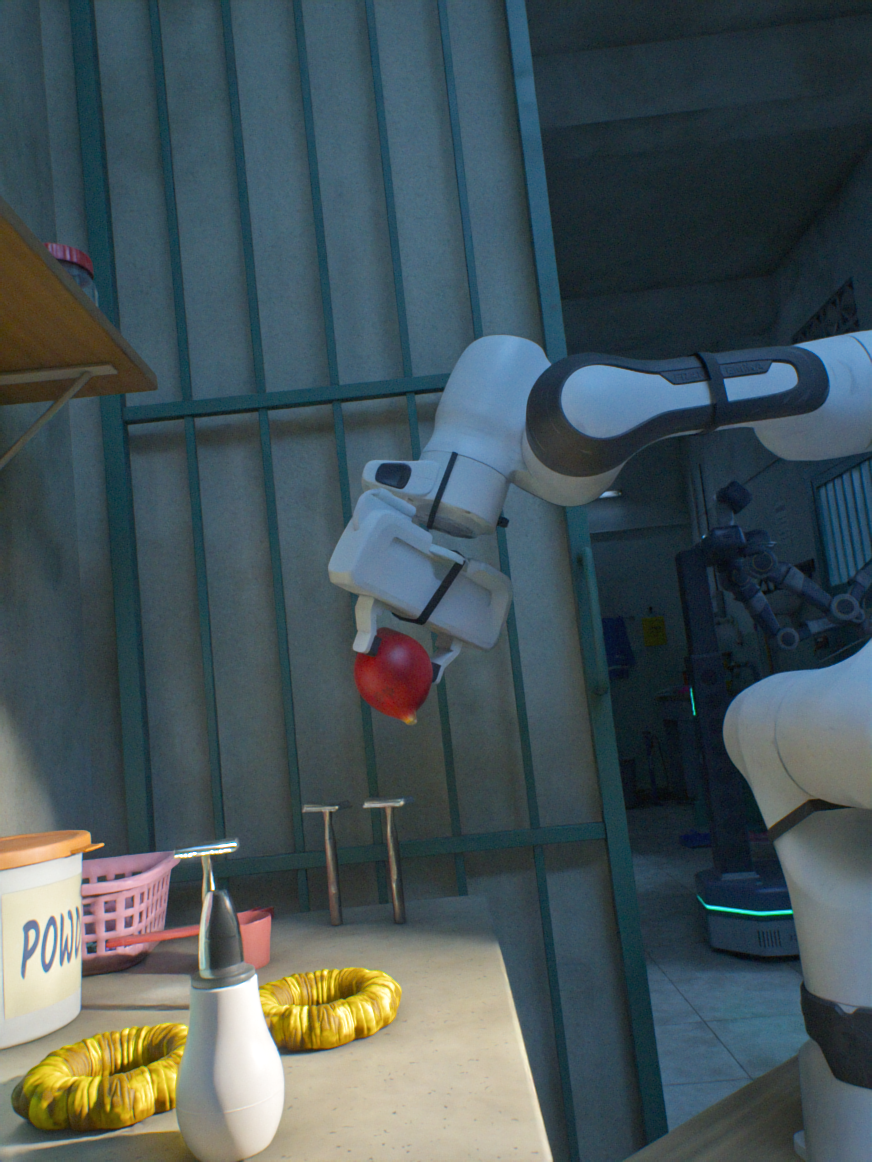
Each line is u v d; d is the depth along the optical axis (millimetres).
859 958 707
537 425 771
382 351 1212
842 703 689
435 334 1213
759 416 786
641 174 4435
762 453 6134
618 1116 1095
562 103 3532
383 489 807
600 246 5098
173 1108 494
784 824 770
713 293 5712
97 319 830
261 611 1176
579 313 5721
